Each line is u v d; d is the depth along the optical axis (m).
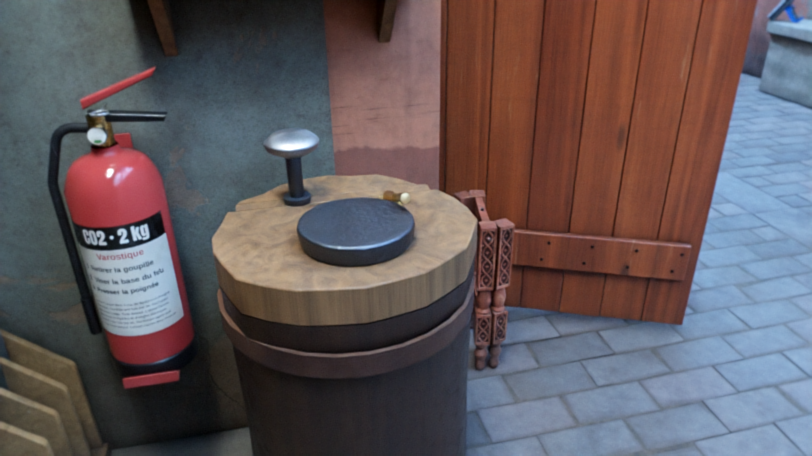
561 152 1.486
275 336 0.790
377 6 1.018
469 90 1.467
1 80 0.939
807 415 1.358
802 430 1.315
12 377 1.074
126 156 0.924
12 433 0.967
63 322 1.147
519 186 1.551
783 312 1.711
